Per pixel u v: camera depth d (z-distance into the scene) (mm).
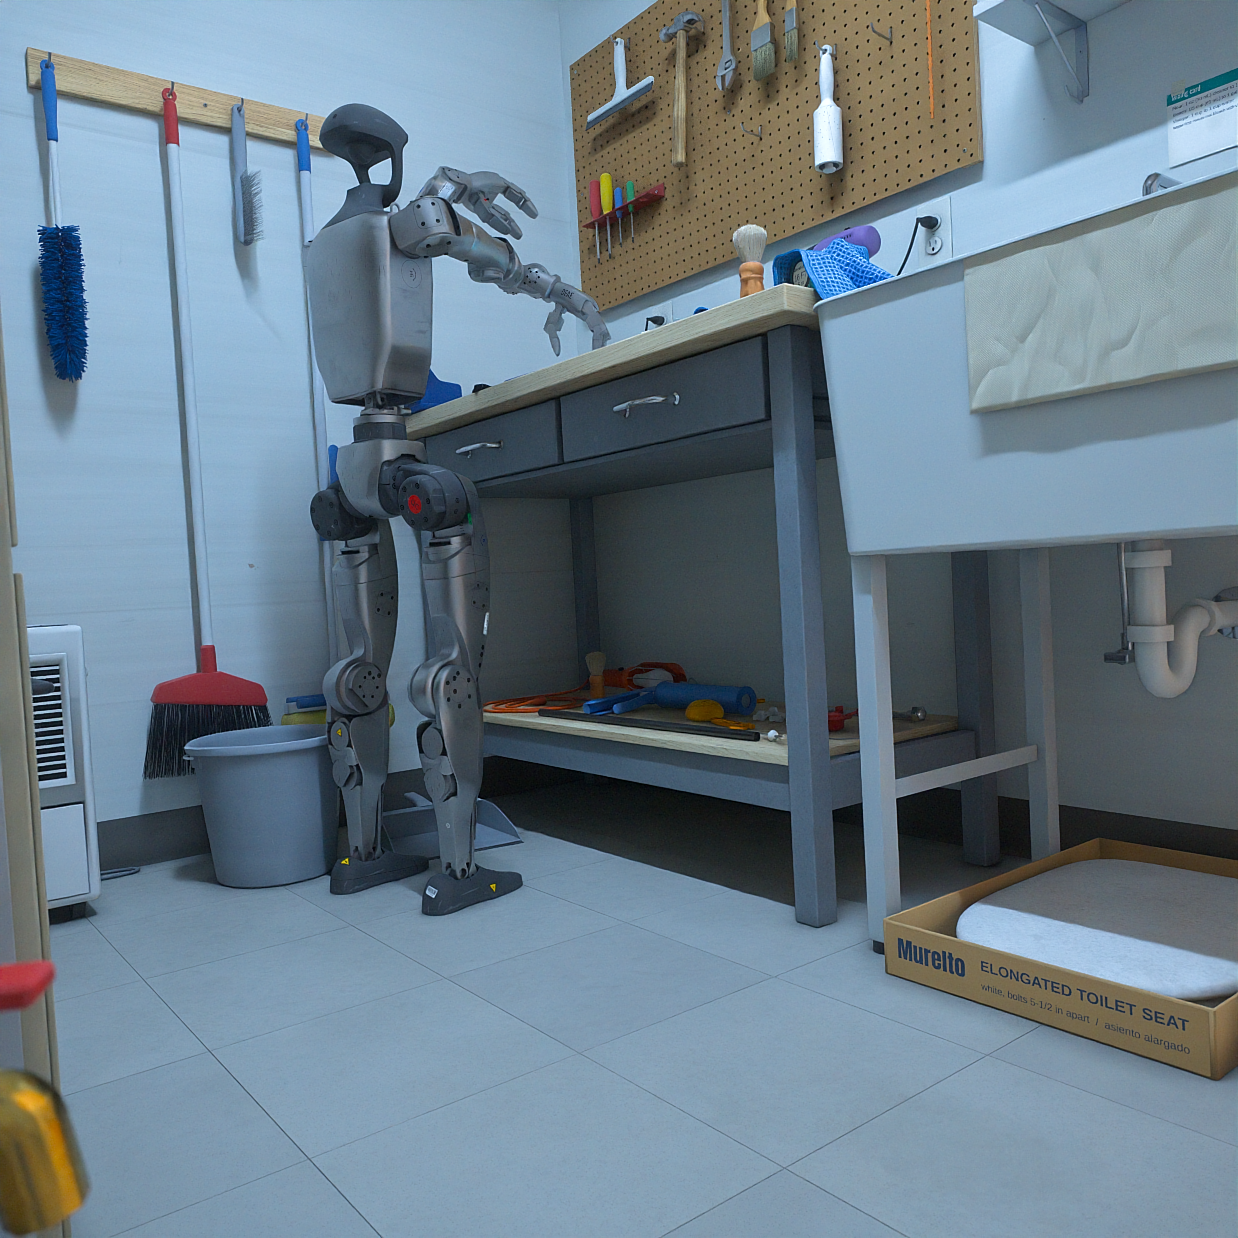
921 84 1835
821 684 1501
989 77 1757
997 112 1749
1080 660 1696
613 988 1316
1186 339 995
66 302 1928
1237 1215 801
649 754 1790
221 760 1832
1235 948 1180
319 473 2243
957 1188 855
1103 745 1674
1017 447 1156
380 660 1844
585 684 2546
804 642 1481
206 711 2097
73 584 2001
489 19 2572
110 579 2041
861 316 1300
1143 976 1120
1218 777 1539
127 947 1577
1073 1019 1117
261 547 2222
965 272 1177
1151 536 1109
